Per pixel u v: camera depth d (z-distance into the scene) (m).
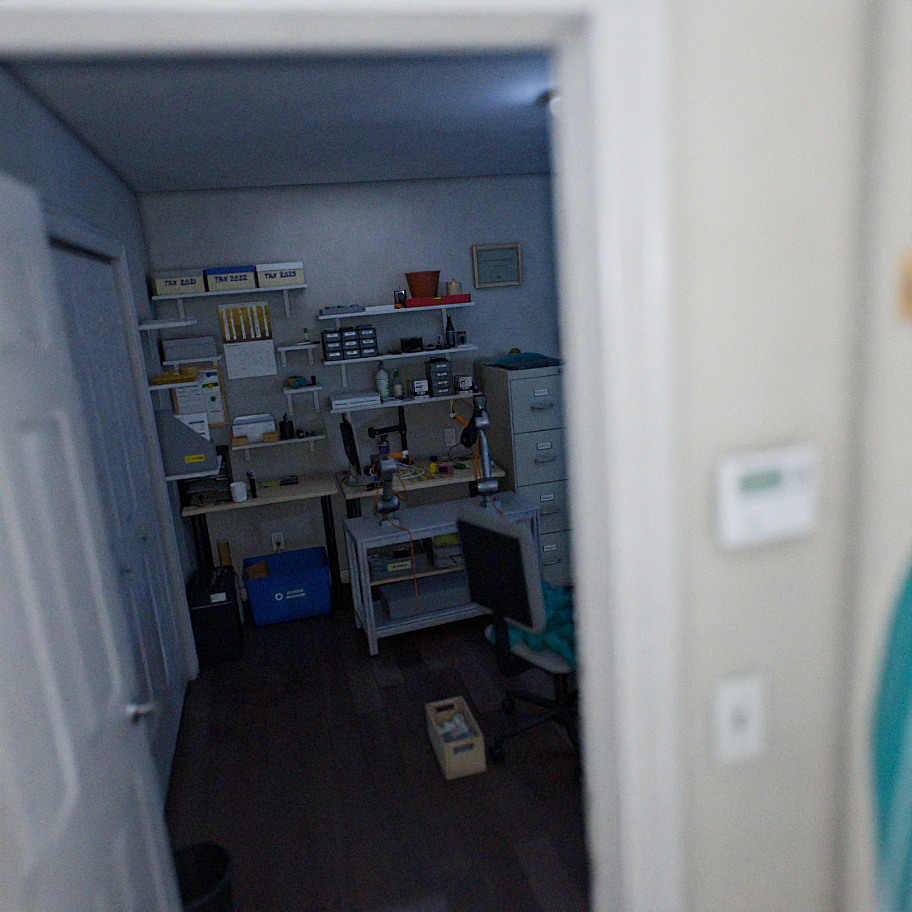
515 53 2.181
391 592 3.907
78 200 2.581
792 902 1.054
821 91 0.817
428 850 2.416
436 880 2.290
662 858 0.962
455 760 2.747
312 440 4.538
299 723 3.213
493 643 2.795
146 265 4.043
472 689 3.367
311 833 2.539
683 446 0.861
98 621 1.457
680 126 0.783
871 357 0.883
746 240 0.830
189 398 4.303
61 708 1.196
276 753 3.011
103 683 1.436
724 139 0.799
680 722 0.917
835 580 0.958
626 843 0.953
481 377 4.555
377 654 3.744
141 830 1.561
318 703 3.361
